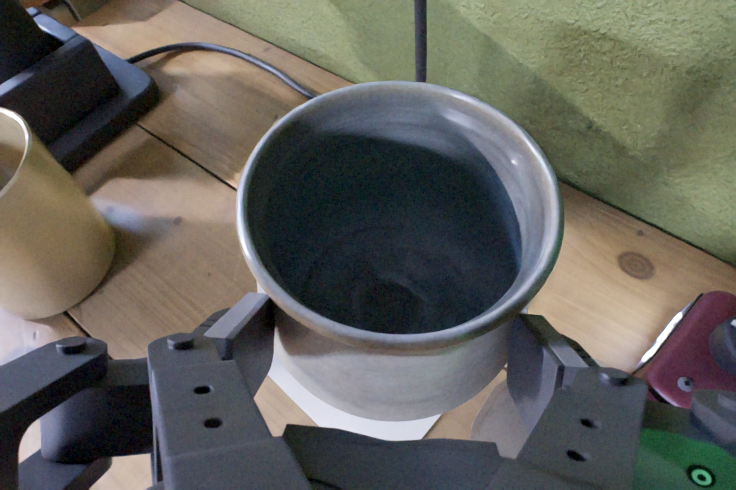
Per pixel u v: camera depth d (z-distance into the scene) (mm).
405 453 68
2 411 70
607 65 226
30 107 308
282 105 350
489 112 143
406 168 181
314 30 346
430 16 272
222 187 316
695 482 84
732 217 240
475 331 108
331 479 62
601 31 216
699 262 259
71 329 273
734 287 250
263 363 133
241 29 407
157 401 66
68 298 271
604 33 216
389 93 151
